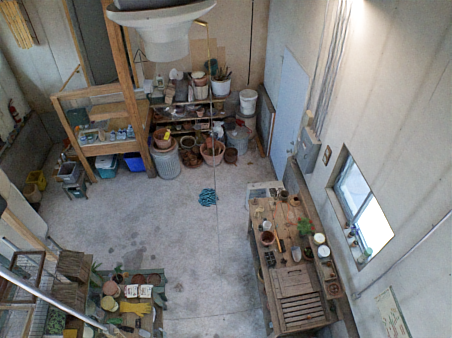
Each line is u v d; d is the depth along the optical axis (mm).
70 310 1003
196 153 4528
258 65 4440
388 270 1514
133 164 4319
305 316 2087
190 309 2921
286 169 3515
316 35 2336
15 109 3707
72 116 3229
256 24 3891
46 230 3545
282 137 3851
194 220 3816
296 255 2497
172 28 234
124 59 2852
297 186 3120
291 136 3438
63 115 3244
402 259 1381
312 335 2670
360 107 1805
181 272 3257
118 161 4636
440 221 1077
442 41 973
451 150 1019
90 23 3727
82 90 3042
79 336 1376
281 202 2967
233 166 4572
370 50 1562
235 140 4485
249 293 3070
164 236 3622
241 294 3062
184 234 3652
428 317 1148
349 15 1665
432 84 1086
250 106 4485
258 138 5032
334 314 2078
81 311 1463
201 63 4272
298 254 2497
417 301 1244
